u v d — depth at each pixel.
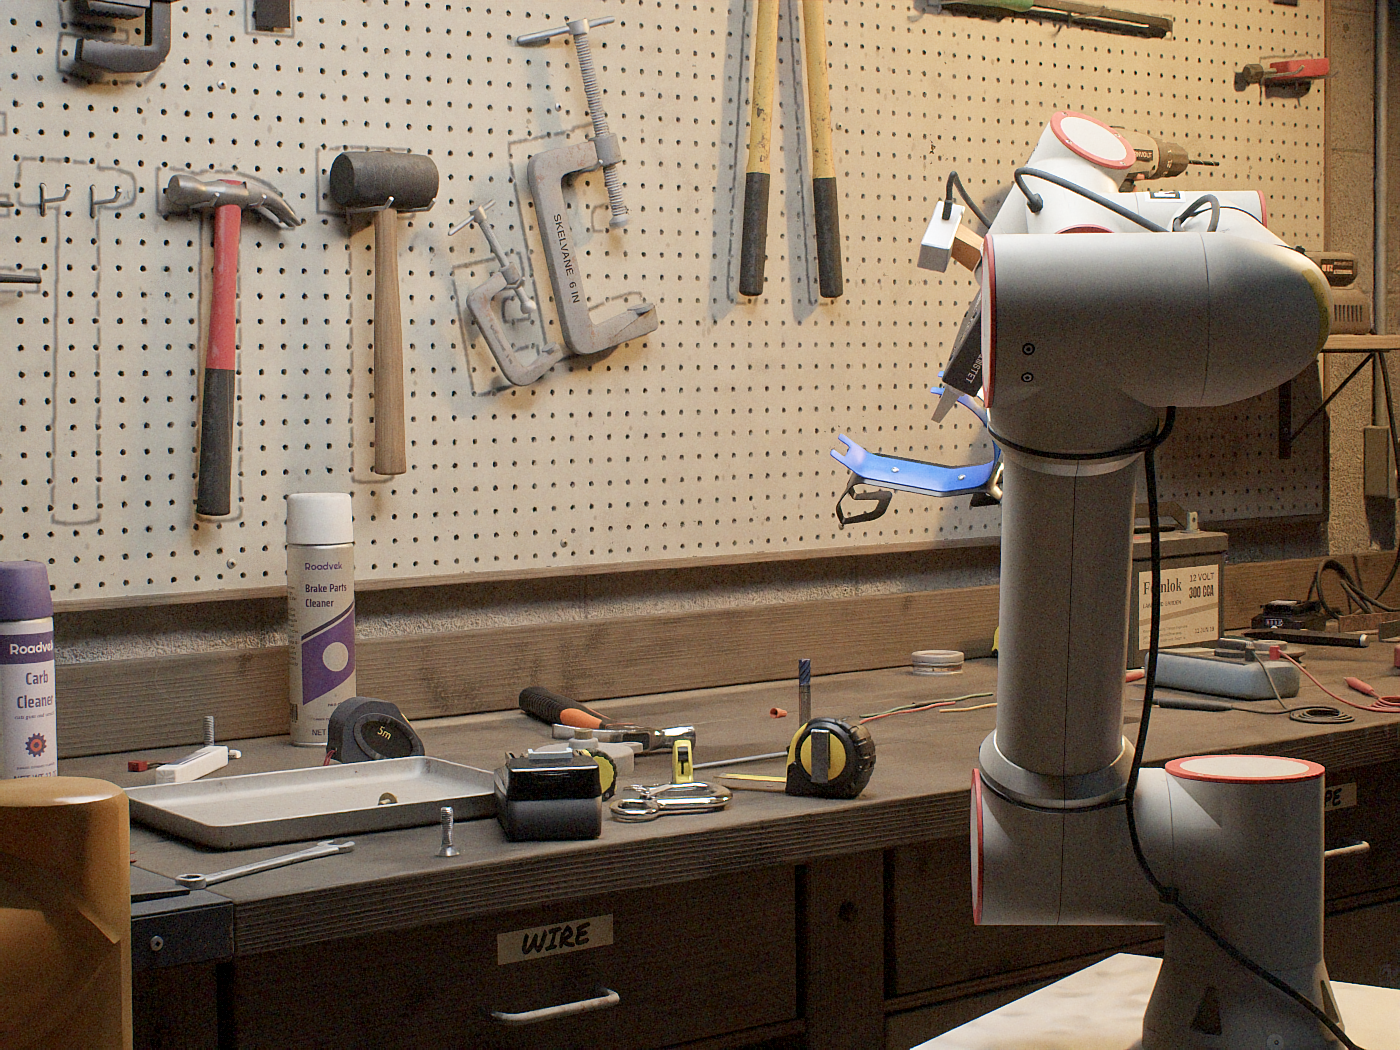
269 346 2.536
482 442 2.700
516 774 1.951
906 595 3.068
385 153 2.557
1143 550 3.017
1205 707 2.652
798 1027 2.134
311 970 1.834
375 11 2.596
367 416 2.610
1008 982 2.290
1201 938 1.834
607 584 2.843
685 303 2.863
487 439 2.704
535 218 2.730
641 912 2.020
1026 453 1.681
